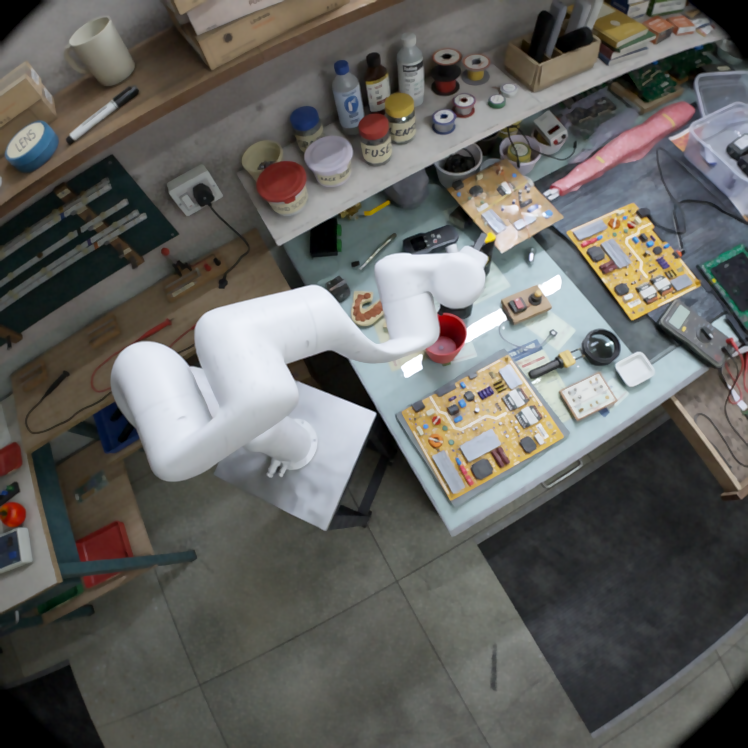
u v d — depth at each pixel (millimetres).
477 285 555
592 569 1528
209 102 835
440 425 987
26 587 992
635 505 1580
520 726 1381
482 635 1508
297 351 493
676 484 1580
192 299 1139
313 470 1015
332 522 1006
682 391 1022
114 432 1435
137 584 1734
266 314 466
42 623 1428
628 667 1392
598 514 1590
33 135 576
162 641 1642
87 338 1148
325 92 948
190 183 931
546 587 1531
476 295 561
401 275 572
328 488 996
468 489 932
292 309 481
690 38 997
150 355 481
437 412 998
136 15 630
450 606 1558
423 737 1412
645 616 1442
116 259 1033
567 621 1480
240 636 1615
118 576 1463
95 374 1104
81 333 1158
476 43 1017
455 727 1411
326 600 1624
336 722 1467
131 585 1736
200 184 942
